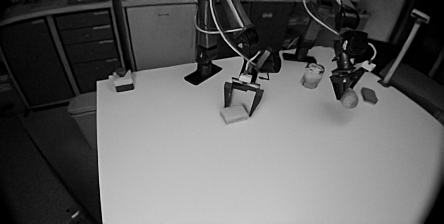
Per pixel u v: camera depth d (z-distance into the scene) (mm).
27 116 1676
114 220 447
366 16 2546
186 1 1585
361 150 667
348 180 575
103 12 1449
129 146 610
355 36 585
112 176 530
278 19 2048
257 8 1876
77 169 1360
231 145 645
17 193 567
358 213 498
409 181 577
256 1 1831
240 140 663
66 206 569
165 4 1581
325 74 1044
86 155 1454
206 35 783
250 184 549
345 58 670
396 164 628
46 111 1747
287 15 2059
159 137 646
